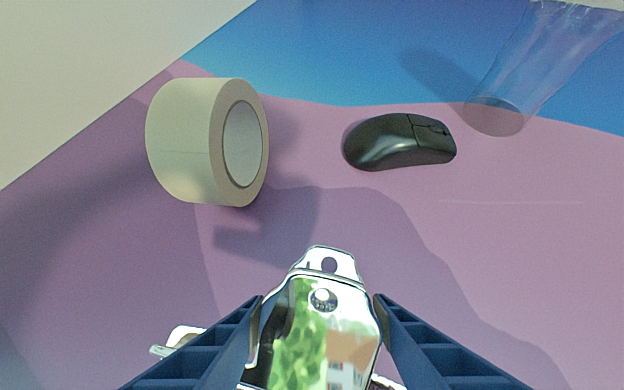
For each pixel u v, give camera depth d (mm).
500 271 186
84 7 277
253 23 431
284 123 293
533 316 169
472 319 172
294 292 77
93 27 291
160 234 233
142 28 334
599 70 284
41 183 284
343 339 78
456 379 51
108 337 191
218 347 65
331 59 351
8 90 256
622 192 207
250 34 412
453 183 228
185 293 202
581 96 267
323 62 349
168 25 361
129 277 214
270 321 82
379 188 234
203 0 388
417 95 294
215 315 191
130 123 323
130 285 210
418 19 381
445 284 185
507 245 195
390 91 303
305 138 277
